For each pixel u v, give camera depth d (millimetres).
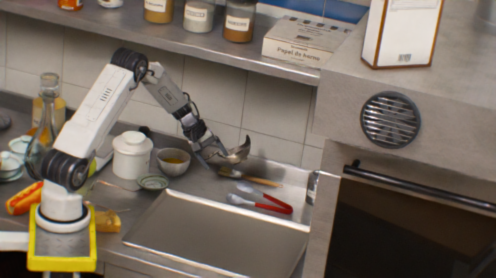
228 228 3062
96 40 3401
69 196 2670
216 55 2961
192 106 3375
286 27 3016
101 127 2692
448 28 2709
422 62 2446
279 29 2995
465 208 2577
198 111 3118
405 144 2367
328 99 2401
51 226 2679
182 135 3426
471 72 2459
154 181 3245
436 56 2524
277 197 3263
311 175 3215
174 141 3421
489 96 2345
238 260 2920
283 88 3250
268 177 3357
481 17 2710
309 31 3008
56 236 2672
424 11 2386
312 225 2732
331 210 2698
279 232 3075
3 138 3398
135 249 2918
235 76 3288
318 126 2433
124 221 3039
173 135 3418
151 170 3323
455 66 2481
